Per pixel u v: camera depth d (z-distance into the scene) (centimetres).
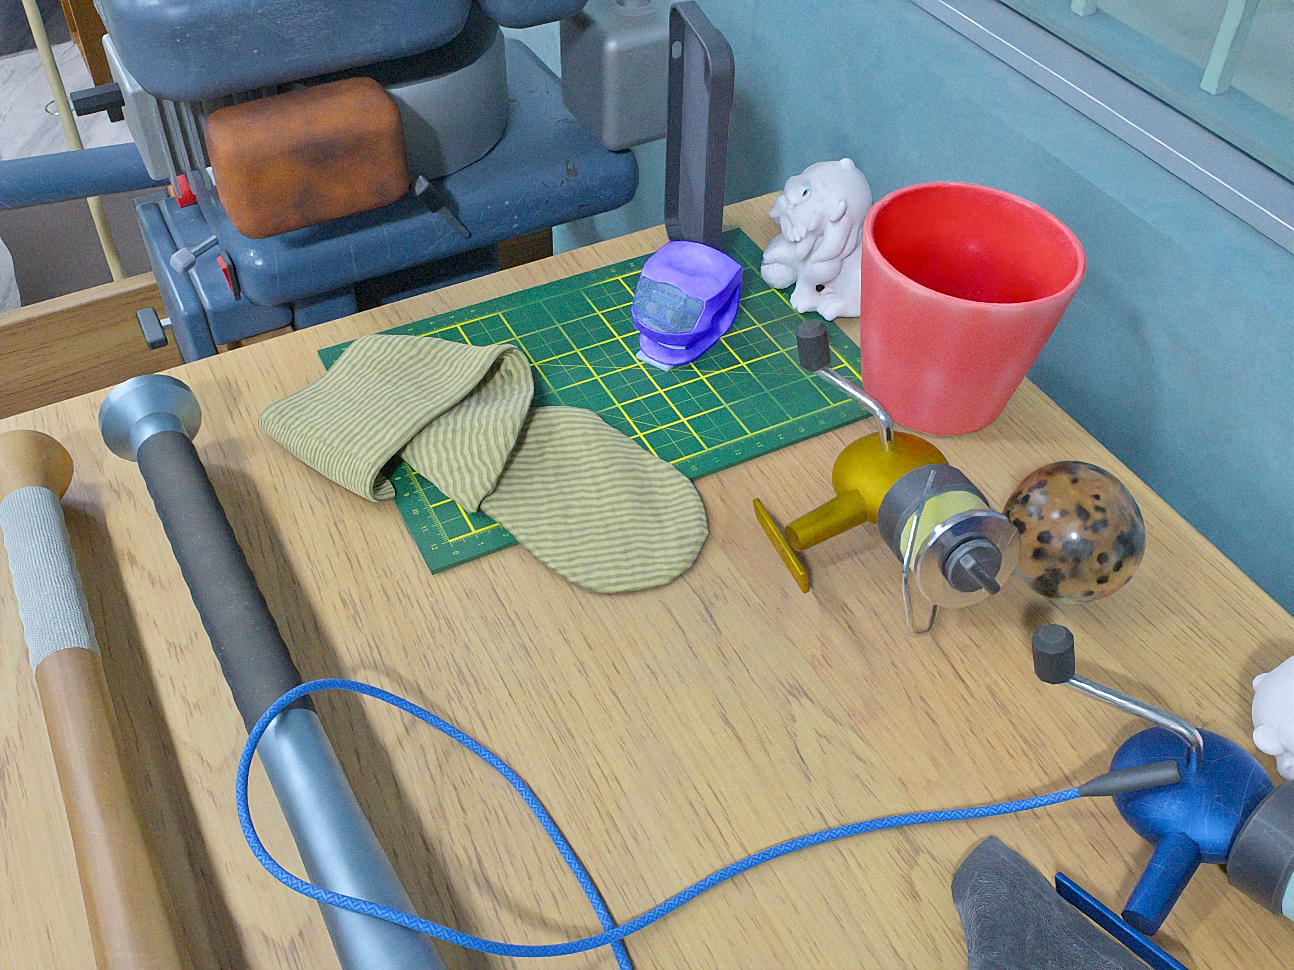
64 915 46.6
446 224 83.6
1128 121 66.9
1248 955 45.9
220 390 67.8
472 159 85.3
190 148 78.8
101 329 113.6
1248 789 46.7
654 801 50.4
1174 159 65.0
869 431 65.9
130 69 68.9
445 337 70.6
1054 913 46.4
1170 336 63.3
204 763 51.4
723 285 66.9
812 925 46.7
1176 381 63.9
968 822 49.8
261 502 61.9
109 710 49.5
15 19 289.7
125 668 54.7
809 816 50.0
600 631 56.5
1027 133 68.1
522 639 56.1
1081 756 52.0
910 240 66.0
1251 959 45.8
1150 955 44.1
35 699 53.5
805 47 84.0
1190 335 62.1
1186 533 61.0
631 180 88.7
